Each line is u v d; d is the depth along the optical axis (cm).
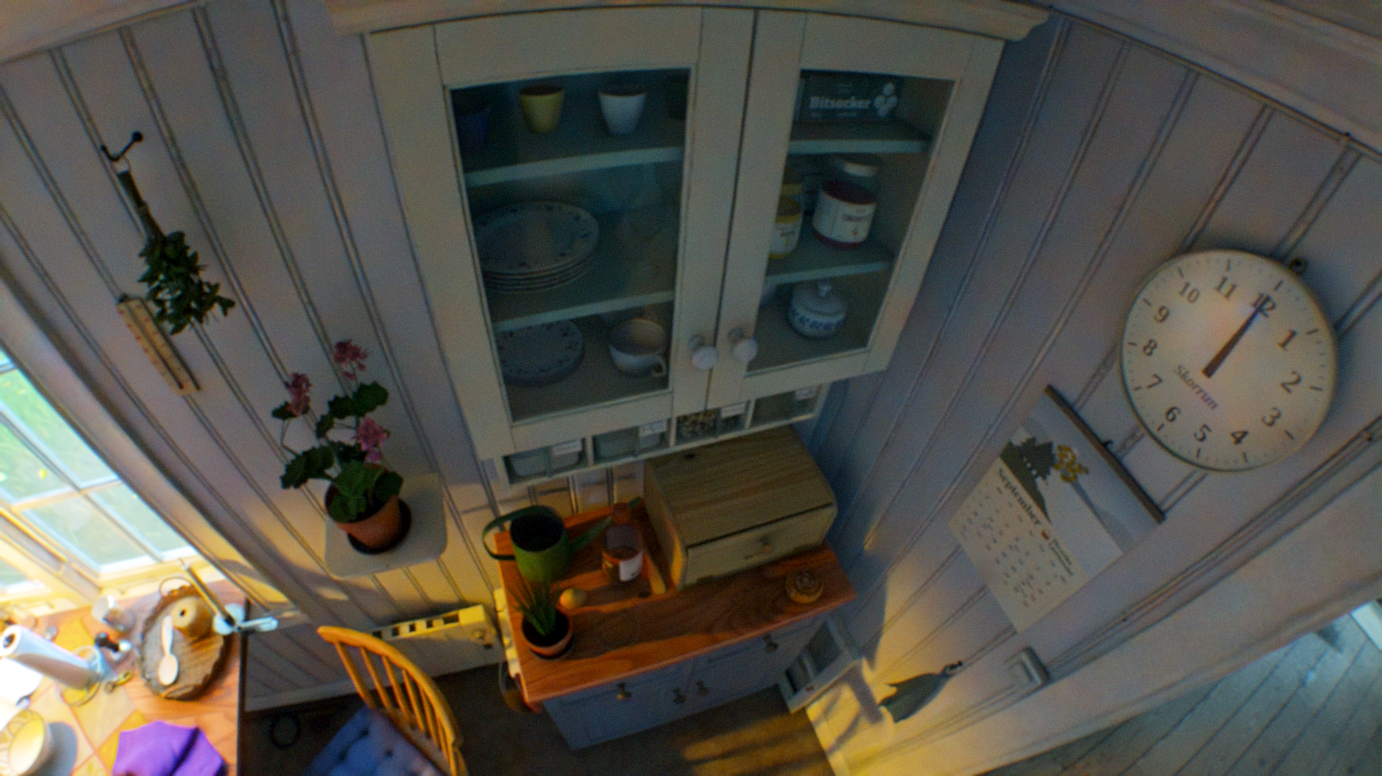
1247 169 36.8
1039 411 70.3
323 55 49.9
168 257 52.0
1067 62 51.9
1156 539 55.1
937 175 58.1
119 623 102.6
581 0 35.1
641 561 112.4
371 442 69.4
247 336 70.9
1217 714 159.9
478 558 133.5
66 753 83.6
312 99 52.8
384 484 81.6
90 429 68.1
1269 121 33.5
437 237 46.2
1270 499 40.7
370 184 62.9
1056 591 71.5
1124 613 60.0
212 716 96.1
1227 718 158.1
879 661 127.2
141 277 52.7
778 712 174.3
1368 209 27.8
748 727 170.9
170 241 51.8
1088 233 57.0
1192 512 50.0
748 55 42.4
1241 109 35.6
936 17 42.4
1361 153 27.0
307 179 59.2
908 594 111.8
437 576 133.5
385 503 88.5
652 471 115.5
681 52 40.8
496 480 113.7
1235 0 29.1
